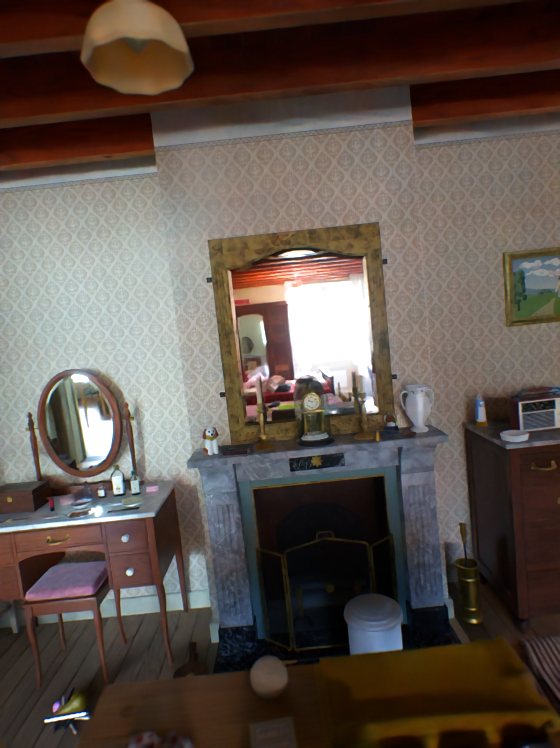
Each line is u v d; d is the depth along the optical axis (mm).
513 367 2576
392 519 2287
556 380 2584
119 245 2508
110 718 977
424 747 821
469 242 2515
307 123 2150
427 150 2472
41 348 2554
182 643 2374
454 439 2611
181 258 2201
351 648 1857
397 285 2217
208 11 1340
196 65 1757
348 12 1363
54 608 2134
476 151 2474
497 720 829
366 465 2196
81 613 2673
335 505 2594
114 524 2165
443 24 1743
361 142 2159
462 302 2544
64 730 1905
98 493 2424
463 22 1744
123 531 2168
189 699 1006
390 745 821
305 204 2182
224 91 1765
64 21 1340
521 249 2520
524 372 2579
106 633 2524
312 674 1041
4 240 2502
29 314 2538
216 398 2261
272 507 2619
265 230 2192
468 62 1760
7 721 1983
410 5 1361
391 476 2268
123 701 1020
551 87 2177
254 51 1753
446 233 2511
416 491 2194
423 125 2233
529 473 2104
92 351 2557
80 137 2186
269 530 2631
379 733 827
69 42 1367
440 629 2238
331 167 2168
